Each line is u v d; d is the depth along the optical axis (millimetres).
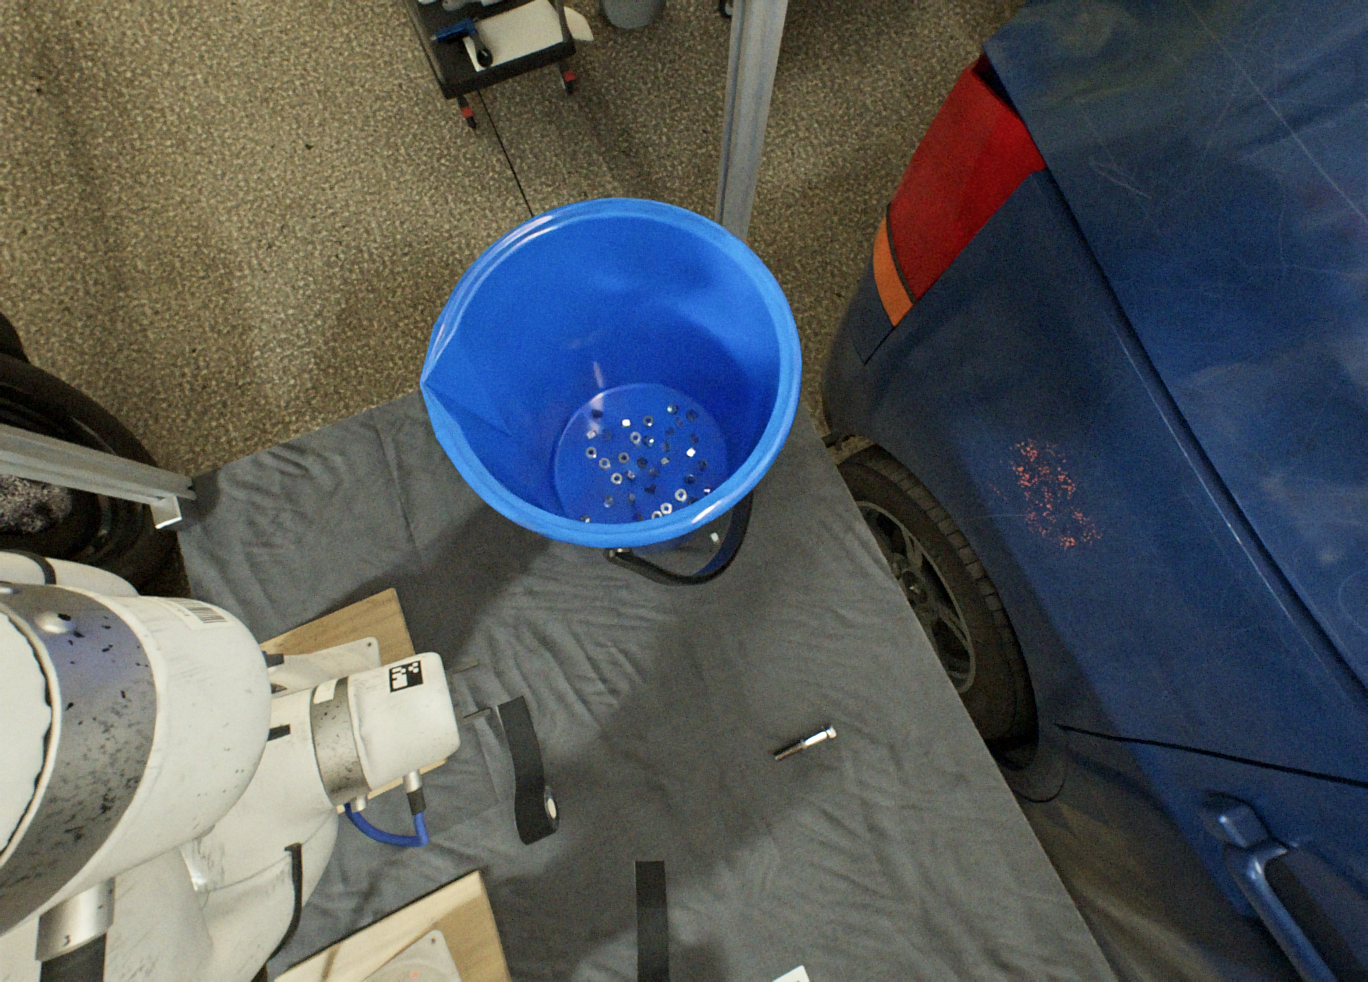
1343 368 425
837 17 1890
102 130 1814
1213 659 543
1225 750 568
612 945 531
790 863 544
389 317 1658
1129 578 591
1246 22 438
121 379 1621
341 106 1835
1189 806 629
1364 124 400
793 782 561
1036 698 791
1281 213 434
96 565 1259
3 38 1886
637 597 606
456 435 371
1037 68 551
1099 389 555
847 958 526
